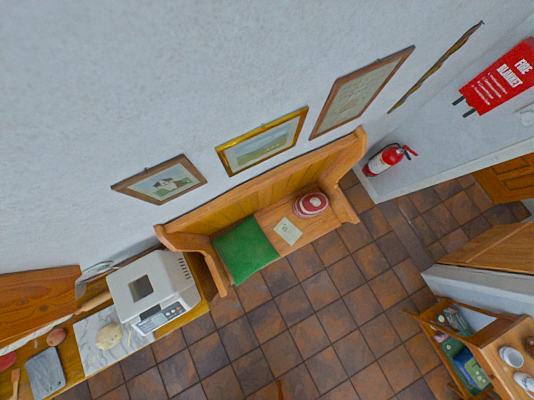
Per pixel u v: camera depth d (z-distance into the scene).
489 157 1.105
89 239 0.706
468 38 0.680
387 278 2.067
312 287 2.042
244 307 1.995
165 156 0.483
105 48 0.239
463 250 2.032
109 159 0.404
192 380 1.852
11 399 1.101
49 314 0.688
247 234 1.588
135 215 0.708
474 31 0.663
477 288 1.547
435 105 1.240
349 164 1.227
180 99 0.356
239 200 1.102
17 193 0.371
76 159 0.365
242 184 0.935
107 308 1.189
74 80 0.253
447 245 2.148
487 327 1.389
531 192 1.929
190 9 0.244
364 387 1.850
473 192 2.285
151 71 0.288
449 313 1.748
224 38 0.296
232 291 2.028
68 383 1.120
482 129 1.083
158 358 1.890
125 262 1.202
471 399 1.658
